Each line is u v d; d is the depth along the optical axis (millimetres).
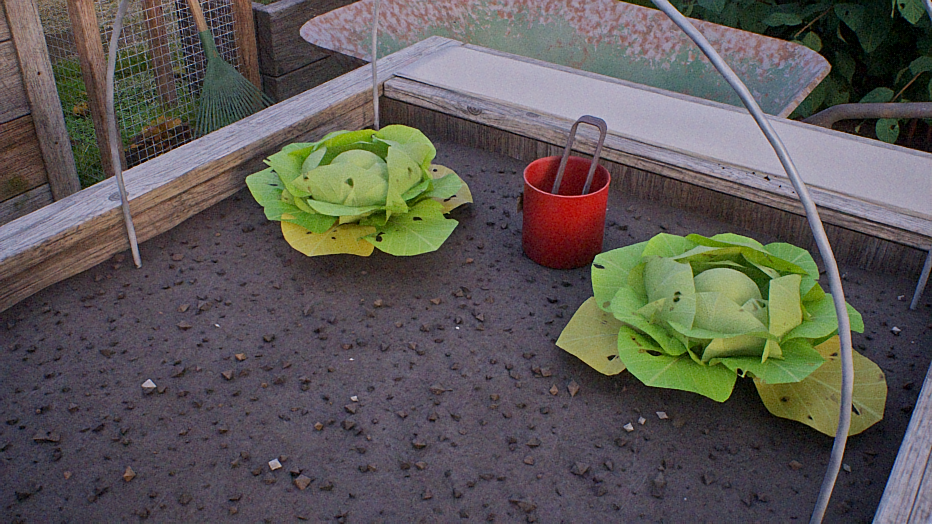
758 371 657
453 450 670
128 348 773
